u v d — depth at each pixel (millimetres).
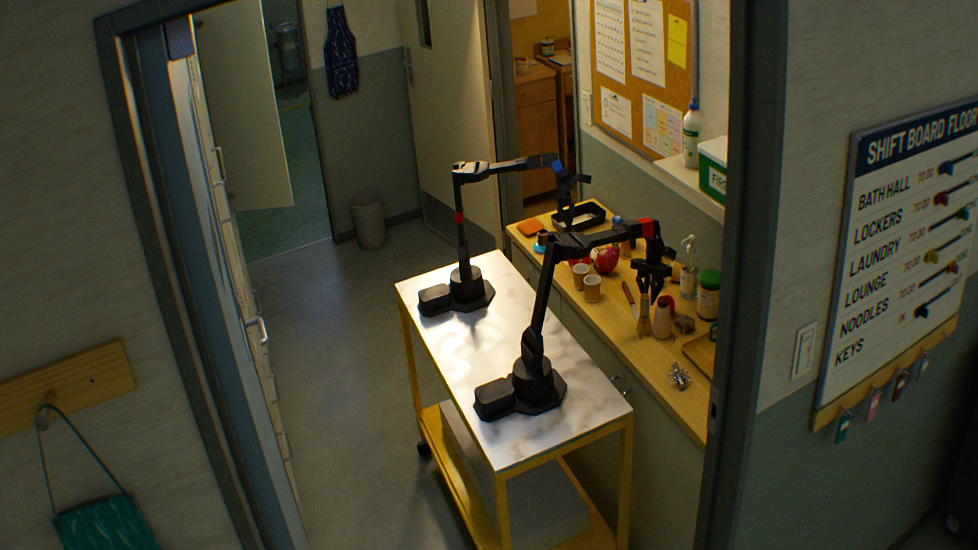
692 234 2385
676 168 2074
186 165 947
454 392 2236
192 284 1015
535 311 2097
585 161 3025
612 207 2895
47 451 858
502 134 3964
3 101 676
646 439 2151
